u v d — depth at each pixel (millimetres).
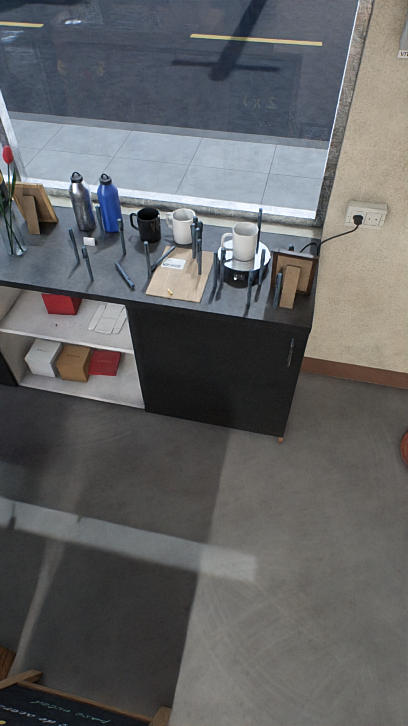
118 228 1528
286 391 1671
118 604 1594
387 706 1410
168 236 1672
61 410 2099
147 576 1650
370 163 1418
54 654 1502
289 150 3609
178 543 1722
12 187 1466
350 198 1517
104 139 3750
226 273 1522
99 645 1517
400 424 2038
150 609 1583
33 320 1865
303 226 1704
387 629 1539
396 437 1997
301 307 1435
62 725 1066
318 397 2133
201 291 1479
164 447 1976
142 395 1905
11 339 1962
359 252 1663
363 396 2134
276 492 1844
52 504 1821
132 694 1434
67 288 1500
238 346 1542
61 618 1568
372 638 1523
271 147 3642
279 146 3652
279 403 1736
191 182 3323
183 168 3449
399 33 1161
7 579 1648
